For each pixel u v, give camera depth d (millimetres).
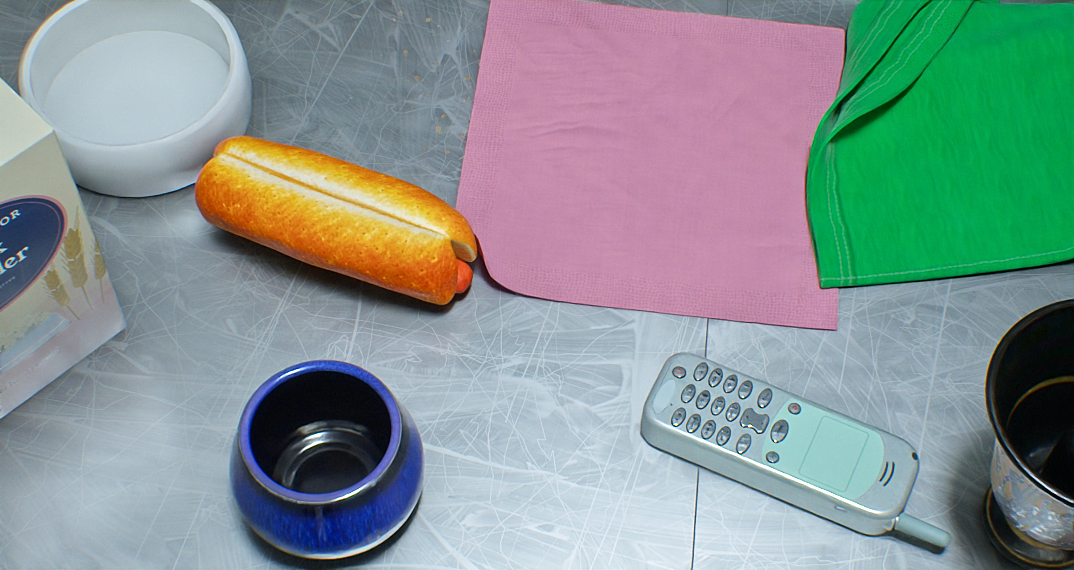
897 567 839
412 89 985
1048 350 785
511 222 937
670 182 954
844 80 968
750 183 955
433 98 982
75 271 832
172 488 852
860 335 907
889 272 921
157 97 969
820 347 902
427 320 905
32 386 870
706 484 860
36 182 768
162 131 956
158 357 890
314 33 1004
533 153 961
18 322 825
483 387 885
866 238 930
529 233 934
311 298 911
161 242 927
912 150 963
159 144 908
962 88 967
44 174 769
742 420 851
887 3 988
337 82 986
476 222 932
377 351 895
